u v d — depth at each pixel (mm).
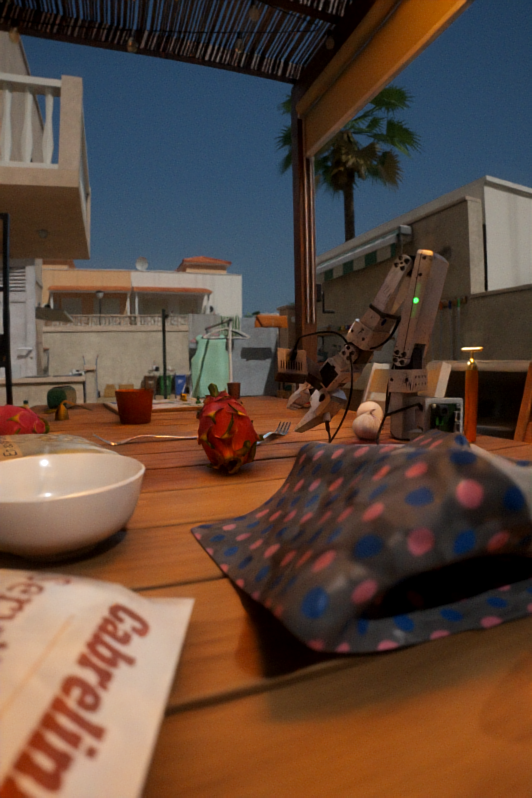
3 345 2922
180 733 136
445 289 4343
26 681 113
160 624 174
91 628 146
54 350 11639
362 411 840
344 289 6277
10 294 4247
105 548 295
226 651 183
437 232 4383
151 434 808
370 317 546
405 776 117
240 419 530
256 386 7466
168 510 380
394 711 143
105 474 353
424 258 492
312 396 626
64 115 3794
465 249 4033
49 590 161
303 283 2207
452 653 174
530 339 3410
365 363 594
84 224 5071
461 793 110
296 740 132
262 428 870
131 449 663
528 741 125
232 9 1734
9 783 86
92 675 128
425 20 1251
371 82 1560
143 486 457
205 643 189
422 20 1264
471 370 663
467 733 131
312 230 2181
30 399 4056
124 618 164
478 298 3929
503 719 135
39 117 8311
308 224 2194
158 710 129
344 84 1745
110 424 951
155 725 122
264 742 132
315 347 2255
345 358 573
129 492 279
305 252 2197
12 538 236
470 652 174
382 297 528
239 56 2002
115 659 141
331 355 6732
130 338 12356
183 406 1224
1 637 127
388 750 126
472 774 116
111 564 270
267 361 7500
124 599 176
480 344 3944
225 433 510
